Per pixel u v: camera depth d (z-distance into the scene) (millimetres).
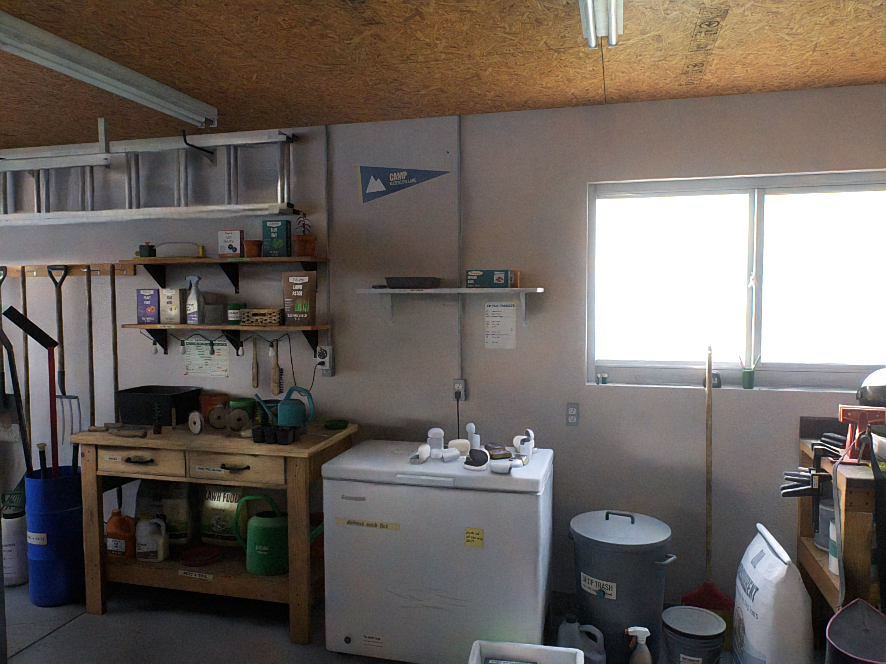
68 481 3393
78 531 3449
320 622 3215
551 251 3179
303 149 3474
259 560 3136
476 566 2709
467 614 2730
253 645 3009
